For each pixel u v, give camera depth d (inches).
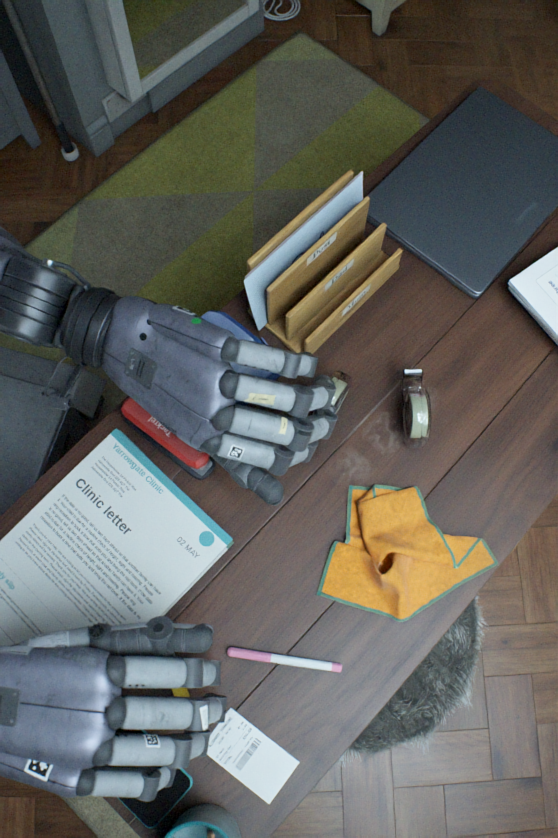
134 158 80.75
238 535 34.24
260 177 80.13
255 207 78.73
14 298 29.88
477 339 38.02
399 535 33.69
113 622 32.53
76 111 75.04
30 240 77.12
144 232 77.37
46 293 30.17
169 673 26.11
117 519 34.14
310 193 79.52
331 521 34.56
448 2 90.99
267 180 80.00
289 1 90.29
